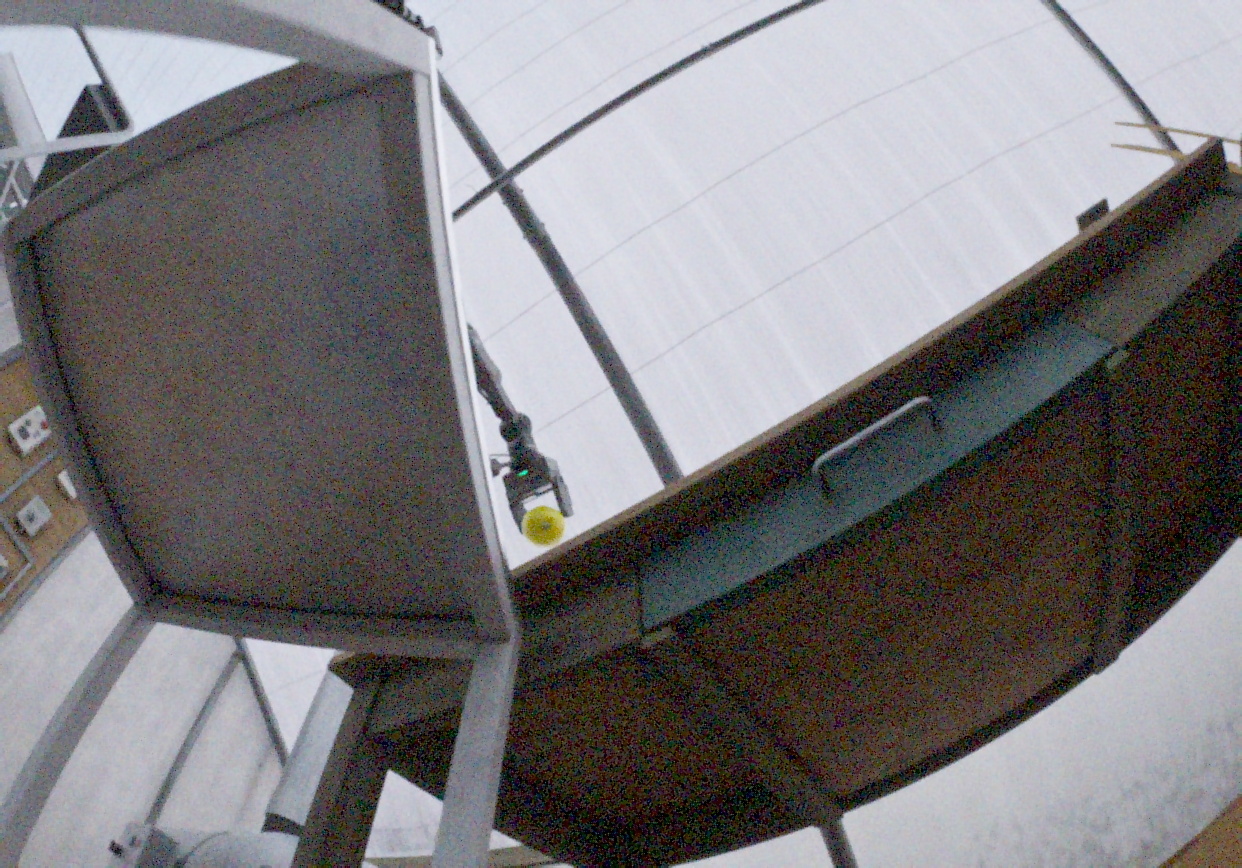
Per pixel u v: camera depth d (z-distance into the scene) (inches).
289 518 19.11
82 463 17.65
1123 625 19.12
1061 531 16.69
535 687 20.30
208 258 14.48
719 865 44.30
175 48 57.73
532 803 30.73
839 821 39.45
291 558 20.07
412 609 20.95
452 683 22.90
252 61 60.46
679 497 21.06
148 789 48.05
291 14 5.68
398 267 13.62
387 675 26.72
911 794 38.65
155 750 53.08
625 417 57.65
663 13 52.60
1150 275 13.50
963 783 36.49
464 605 20.69
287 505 18.83
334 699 49.86
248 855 26.79
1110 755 28.88
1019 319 17.09
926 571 17.42
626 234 57.41
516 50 57.23
